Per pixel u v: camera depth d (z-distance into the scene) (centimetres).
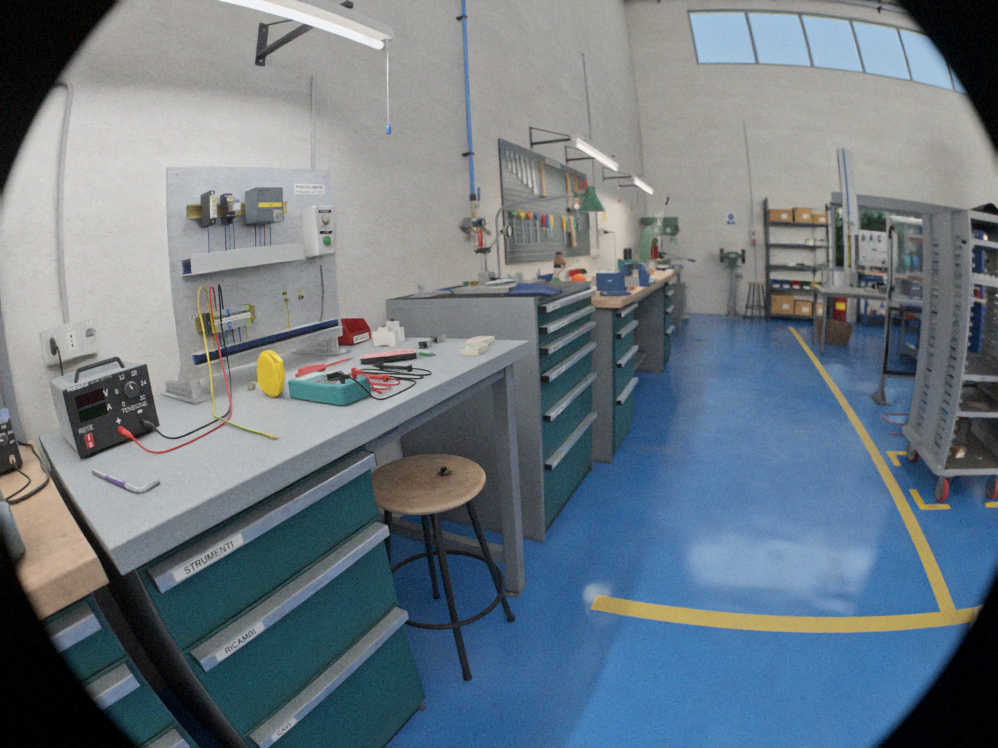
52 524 38.0
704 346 529.5
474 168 256.4
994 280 128.3
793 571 144.6
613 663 119.7
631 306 261.4
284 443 69.9
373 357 121.7
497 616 145.9
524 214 311.4
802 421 284.3
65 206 73.3
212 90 107.9
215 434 73.9
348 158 169.0
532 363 172.4
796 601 128.5
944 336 158.6
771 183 671.2
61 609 30.6
